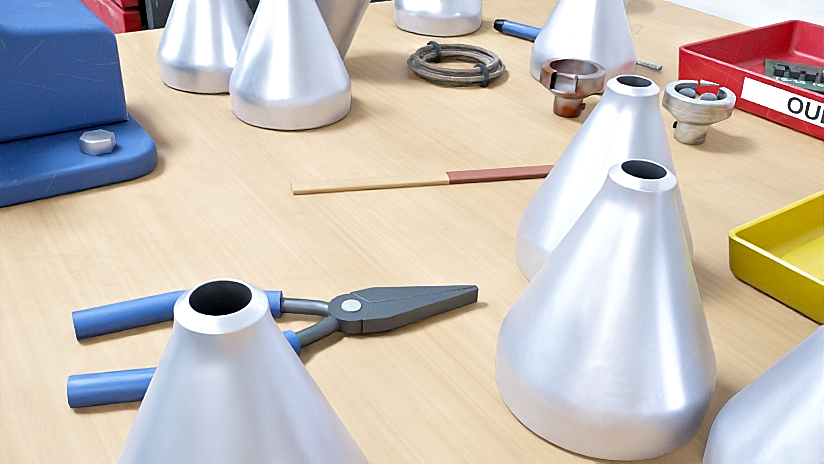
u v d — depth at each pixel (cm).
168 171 43.2
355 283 34.7
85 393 26.9
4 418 26.8
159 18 70.3
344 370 29.7
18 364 29.2
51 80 41.7
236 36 52.6
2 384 28.3
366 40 65.2
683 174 45.7
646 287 24.7
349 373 29.6
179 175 42.9
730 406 25.0
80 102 43.1
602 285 25.0
